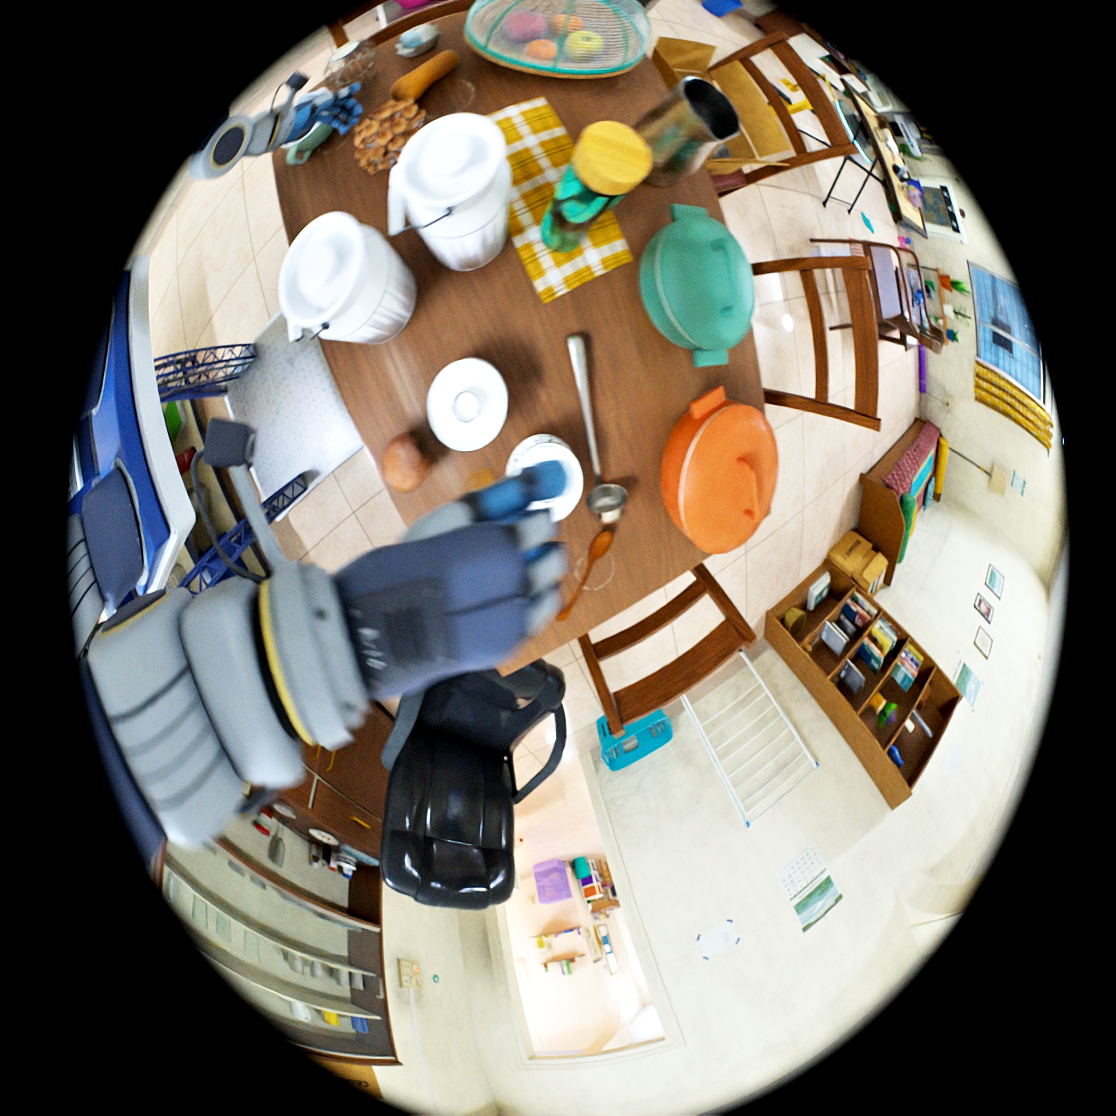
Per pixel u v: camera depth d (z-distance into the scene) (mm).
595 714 2033
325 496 1079
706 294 344
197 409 608
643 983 2587
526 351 433
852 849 823
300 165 164
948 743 681
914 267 1052
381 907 797
